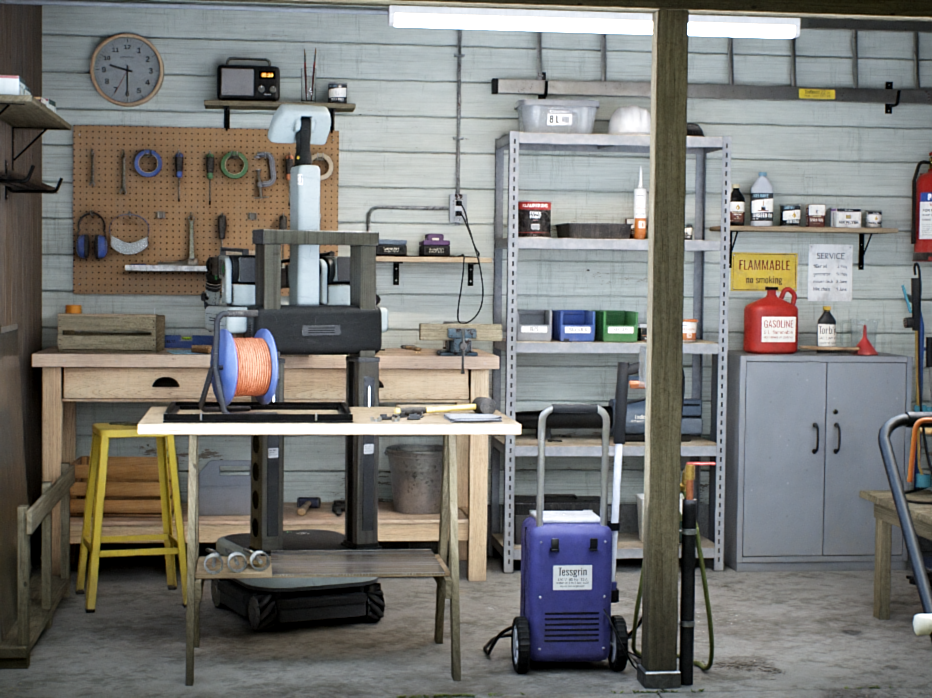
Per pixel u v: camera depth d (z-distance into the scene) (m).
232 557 5.333
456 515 5.139
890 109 7.343
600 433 7.262
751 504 6.899
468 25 5.928
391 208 7.086
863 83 7.327
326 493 7.130
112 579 6.583
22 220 6.366
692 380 7.293
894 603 6.292
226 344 5.114
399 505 6.797
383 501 7.162
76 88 6.923
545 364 7.217
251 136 6.993
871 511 6.963
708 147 7.171
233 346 5.060
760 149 7.286
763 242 7.308
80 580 6.291
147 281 6.971
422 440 7.169
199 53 6.976
